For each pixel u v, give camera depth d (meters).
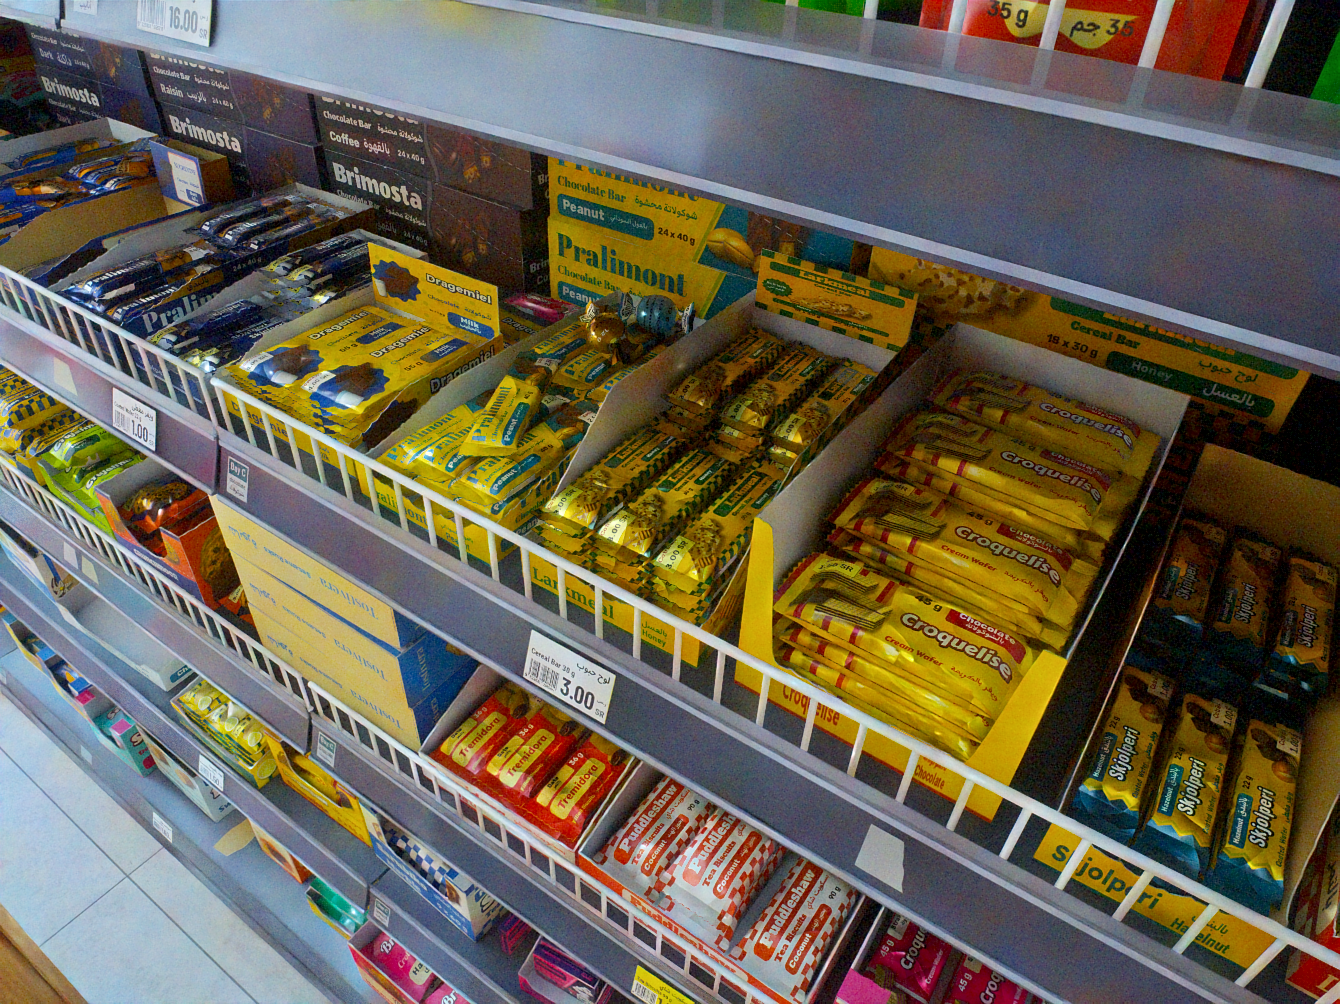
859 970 0.633
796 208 0.258
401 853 0.978
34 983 1.083
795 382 0.571
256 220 0.793
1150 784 0.395
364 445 0.570
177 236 0.789
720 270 0.665
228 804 1.324
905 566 0.445
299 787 1.039
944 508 0.454
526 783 0.697
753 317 0.637
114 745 1.359
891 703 0.411
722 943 0.627
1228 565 0.454
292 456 0.592
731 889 0.609
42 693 1.487
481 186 0.761
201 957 1.346
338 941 1.191
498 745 0.739
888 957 0.612
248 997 1.305
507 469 0.517
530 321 0.741
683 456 0.525
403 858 0.977
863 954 0.606
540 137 0.298
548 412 0.575
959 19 0.226
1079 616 0.489
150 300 0.695
